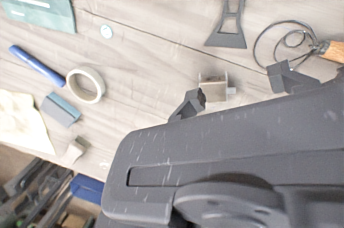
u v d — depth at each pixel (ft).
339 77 0.852
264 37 0.996
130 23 1.123
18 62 1.524
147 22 1.096
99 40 1.237
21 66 1.543
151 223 0.346
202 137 0.393
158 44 1.157
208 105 1.325
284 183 0.266
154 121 1.538
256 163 0.305
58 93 1.620
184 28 1.066
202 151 0.370
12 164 8.530
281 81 0.445
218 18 0.996
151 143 0.472
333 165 0.251
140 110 1.506
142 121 1.571
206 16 1.004
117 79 1.384
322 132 0.275
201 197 0.265
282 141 0.297
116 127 1.693
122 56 1.265
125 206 0.385
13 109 1.845
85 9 1.140
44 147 2.194
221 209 0.281
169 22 1.067
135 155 0.476
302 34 0.915
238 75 1.148
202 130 0.406
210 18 1.005
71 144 1.798
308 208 0.207
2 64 1.578
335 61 0.986
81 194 6.314
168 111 1.443
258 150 0.309
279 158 0.291
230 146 0.343
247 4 0.931
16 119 1.994
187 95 0.579
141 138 0.509
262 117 0.345
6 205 5.027
